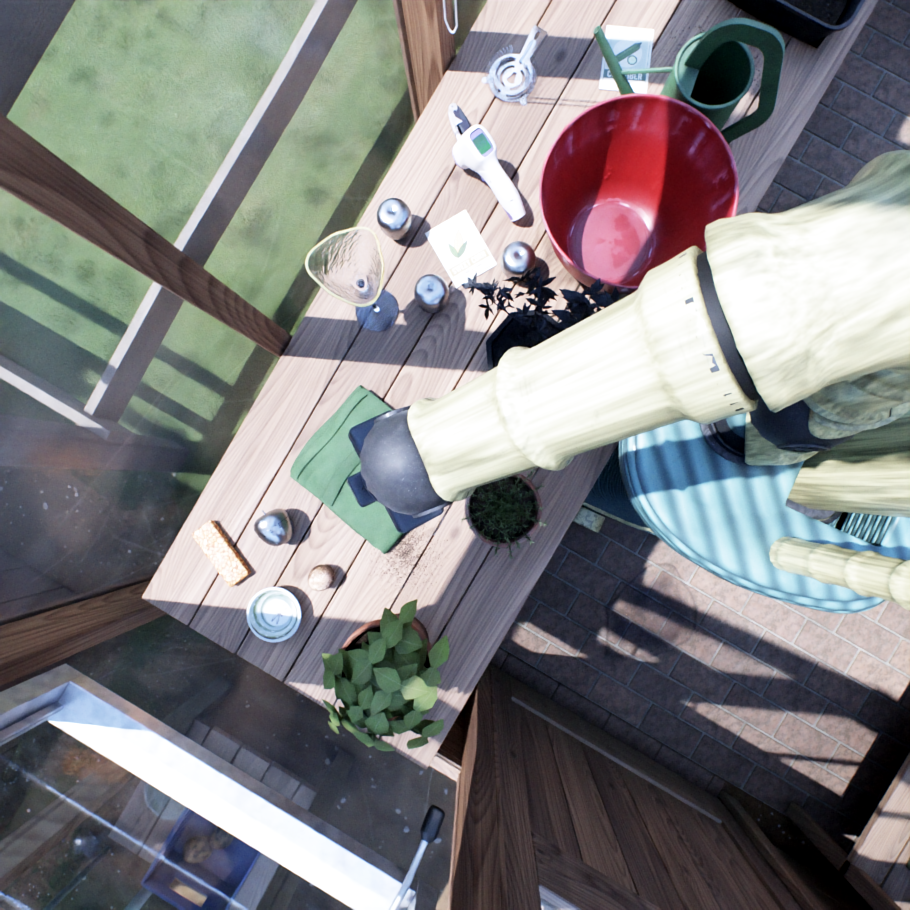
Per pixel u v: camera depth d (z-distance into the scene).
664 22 0.810
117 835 1.417
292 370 0.824
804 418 0.468
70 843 1.646
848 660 1.571
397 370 0.819
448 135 0.819
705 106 0.656
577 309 0.506
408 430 0.297
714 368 0.171
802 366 0.160
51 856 1.648
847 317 0.154
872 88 1.582
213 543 0.811
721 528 0.614
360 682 0.582
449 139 0.819
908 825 1.313
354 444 0.426
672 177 0.744
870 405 0.335
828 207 0.158
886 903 1.200
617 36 0.810
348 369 0.822
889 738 1.566
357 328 0.822
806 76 0.803
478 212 0.817
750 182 0.804
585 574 1.598
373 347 0.821
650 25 0.811
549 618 1.600
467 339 0.816
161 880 1.314
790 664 1.576
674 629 1.587
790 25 0.782
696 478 0.616
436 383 0.817
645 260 0.802
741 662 1.581
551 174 0.701
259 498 0.824
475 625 0.812
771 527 0.612
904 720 1.565
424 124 0.821
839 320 0.154
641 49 0.809
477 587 0.813
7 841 0.890
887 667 1.568
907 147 1.577
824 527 0.610
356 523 0.804
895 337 0.156
